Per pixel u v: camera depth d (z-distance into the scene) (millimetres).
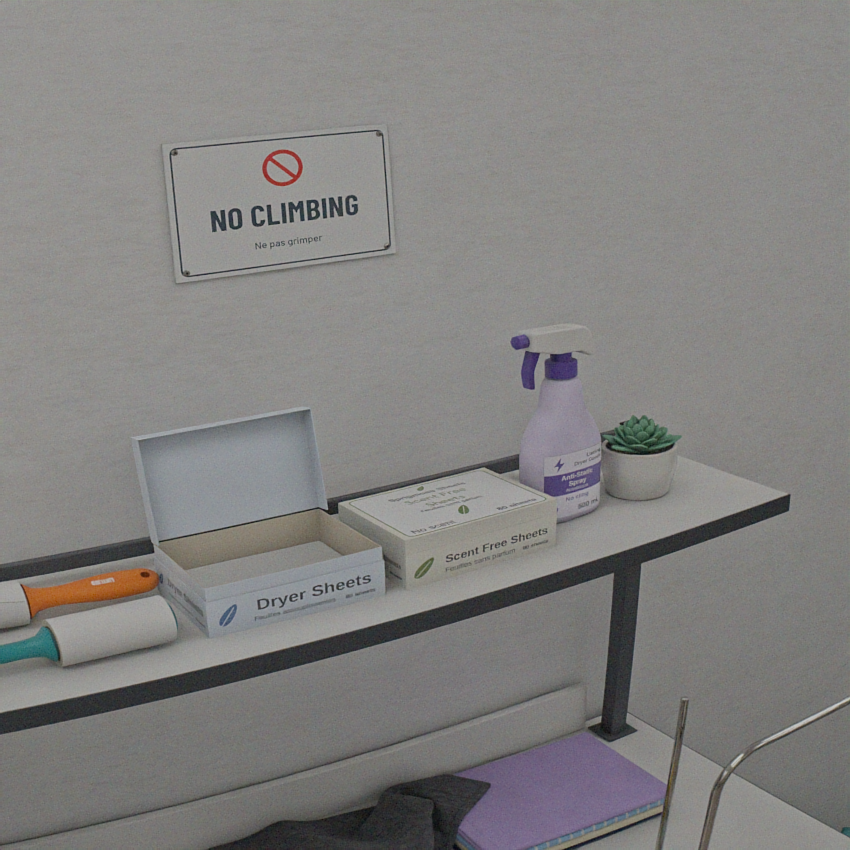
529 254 1373
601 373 1446
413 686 1416
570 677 1524
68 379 1180
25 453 1174
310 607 1057
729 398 1548
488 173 1333
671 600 1576
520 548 1144
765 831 1209
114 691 934
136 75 1159
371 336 1306
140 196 1180
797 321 1580
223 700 1311
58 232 1154
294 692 1347
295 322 1268
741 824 1233
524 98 1338
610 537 1169
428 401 1350
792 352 1587
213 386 1242
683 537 1161
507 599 1079
